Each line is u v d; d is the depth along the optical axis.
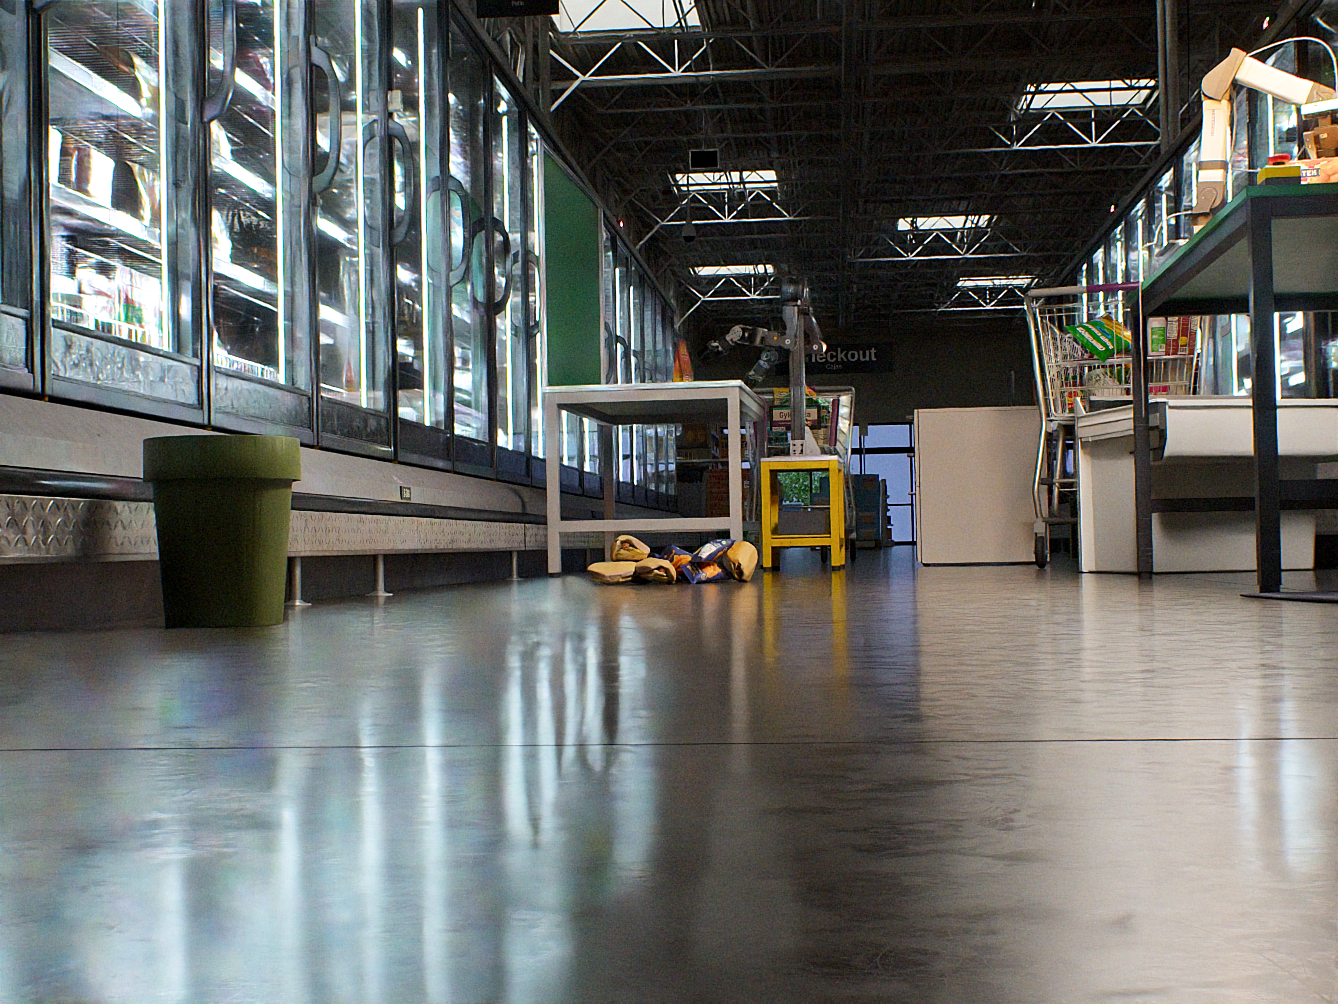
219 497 2.718
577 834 0.698
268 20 4.175
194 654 2.010
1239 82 4.046
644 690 1.386
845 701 1.256
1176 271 3.973
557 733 1.078
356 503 4.399
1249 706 1.161
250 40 4.041
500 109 7.119
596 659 1.778
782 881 0.593
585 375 7.572
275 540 2.782
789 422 9.277
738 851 0.652
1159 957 0.476
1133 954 0.480
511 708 1.253
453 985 0.460
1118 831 0.680
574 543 7.617
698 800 0.784
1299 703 1.175
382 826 0.728
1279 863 0.608
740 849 0.656
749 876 0.603
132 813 0.779
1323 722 1.055
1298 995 0.434
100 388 3.142
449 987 0.458
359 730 1.120
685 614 2.881
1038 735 1.015
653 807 0.766
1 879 0.626
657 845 0.669
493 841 0.685
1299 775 0.827
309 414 4.416
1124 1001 0.431
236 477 2.711
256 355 4.033
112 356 3.215
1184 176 8.712
